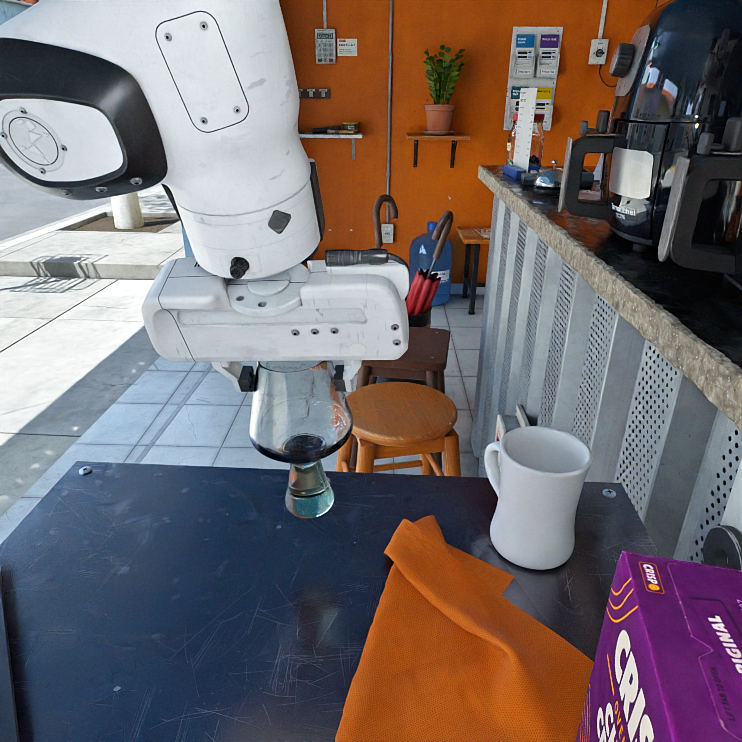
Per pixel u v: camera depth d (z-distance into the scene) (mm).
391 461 2081
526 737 432
